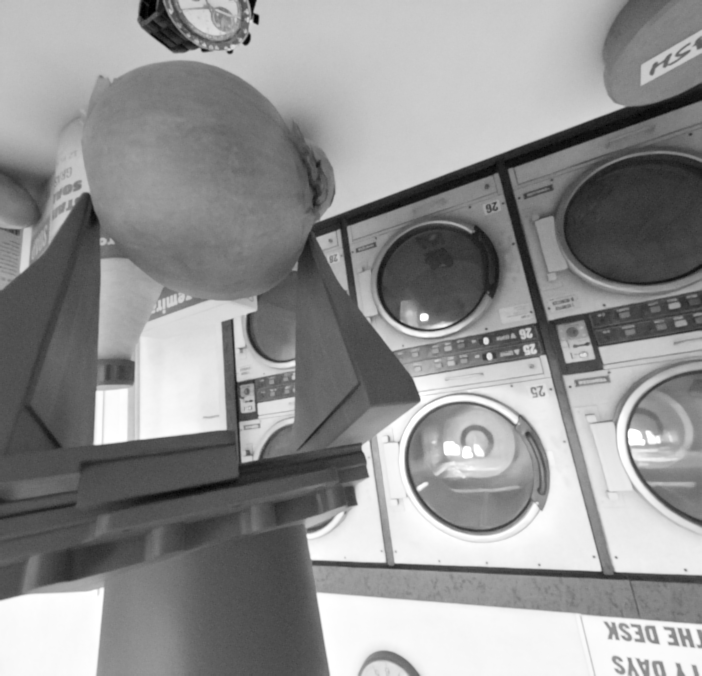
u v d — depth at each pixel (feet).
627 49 0.722
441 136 1.024
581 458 4.387
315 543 5.596
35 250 0.983
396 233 5.688
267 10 0.650
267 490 0.248
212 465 0.245
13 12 0.602
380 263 5.735
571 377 4.529
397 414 0.375
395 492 5.082
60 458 0.208
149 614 0.250
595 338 4.506
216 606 0.254
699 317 4.081
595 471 4.267
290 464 0.289
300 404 0.481
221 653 0.241
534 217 4.900
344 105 0.875
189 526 0.256
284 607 0.278
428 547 4.910
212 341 7.593
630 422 4.111
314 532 5.476
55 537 0.205
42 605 8.142
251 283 0.361
